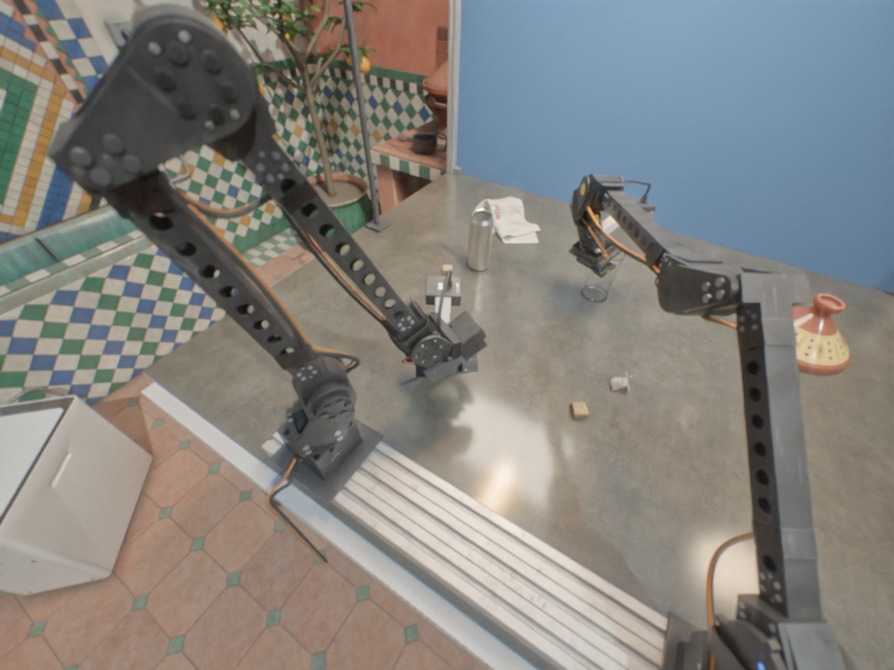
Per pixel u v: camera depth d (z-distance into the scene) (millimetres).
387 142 1872
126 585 1208
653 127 1120
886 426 755
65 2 1402
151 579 1220
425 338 538
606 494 643
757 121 993
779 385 357
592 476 664
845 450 715
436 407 755
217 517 1357
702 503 637
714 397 793
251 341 866
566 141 1272
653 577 558
